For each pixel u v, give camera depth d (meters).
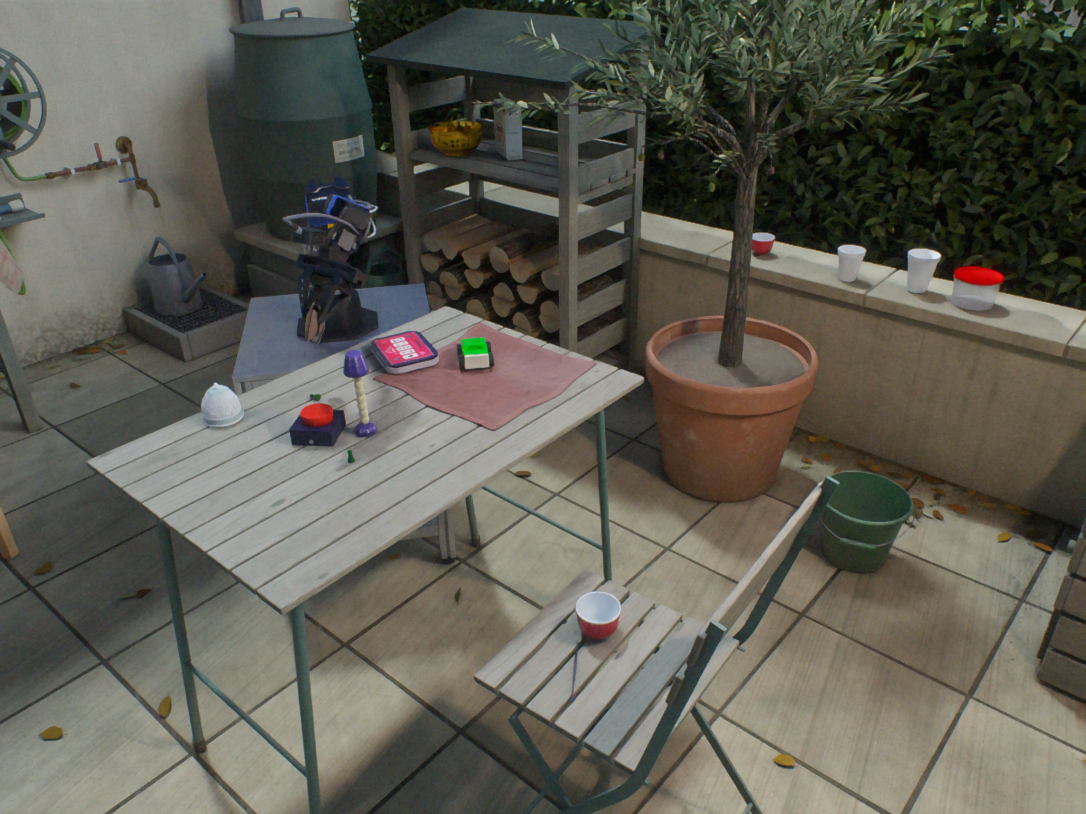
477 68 2.704
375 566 2.413
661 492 2.695
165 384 3.358
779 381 2.491
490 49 2.825
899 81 2.701
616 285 3.108
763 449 2.520
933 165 2.811
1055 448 2.469
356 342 2.169
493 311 3.273
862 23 1.934
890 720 1.941
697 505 2.634
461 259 3.395
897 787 1.796
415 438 1.631
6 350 2.910
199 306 3.713
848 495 2.451
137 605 2.296
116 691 2.045
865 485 2.432
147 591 2.332
